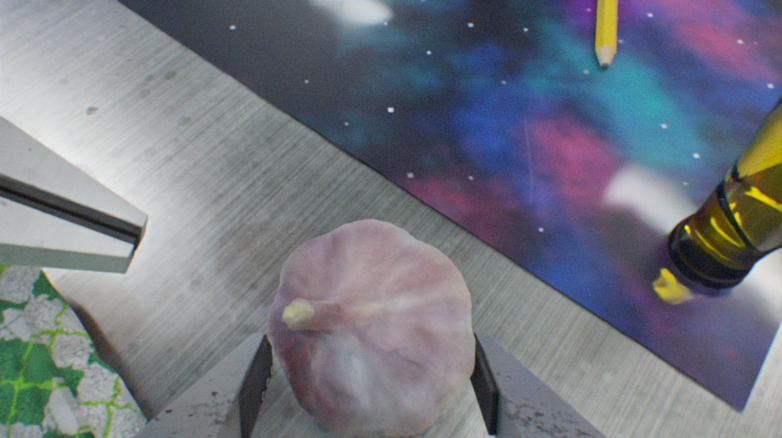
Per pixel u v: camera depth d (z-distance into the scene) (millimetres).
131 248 125
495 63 296
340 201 252
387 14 312
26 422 178
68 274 231
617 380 215
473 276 236
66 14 307
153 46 297
